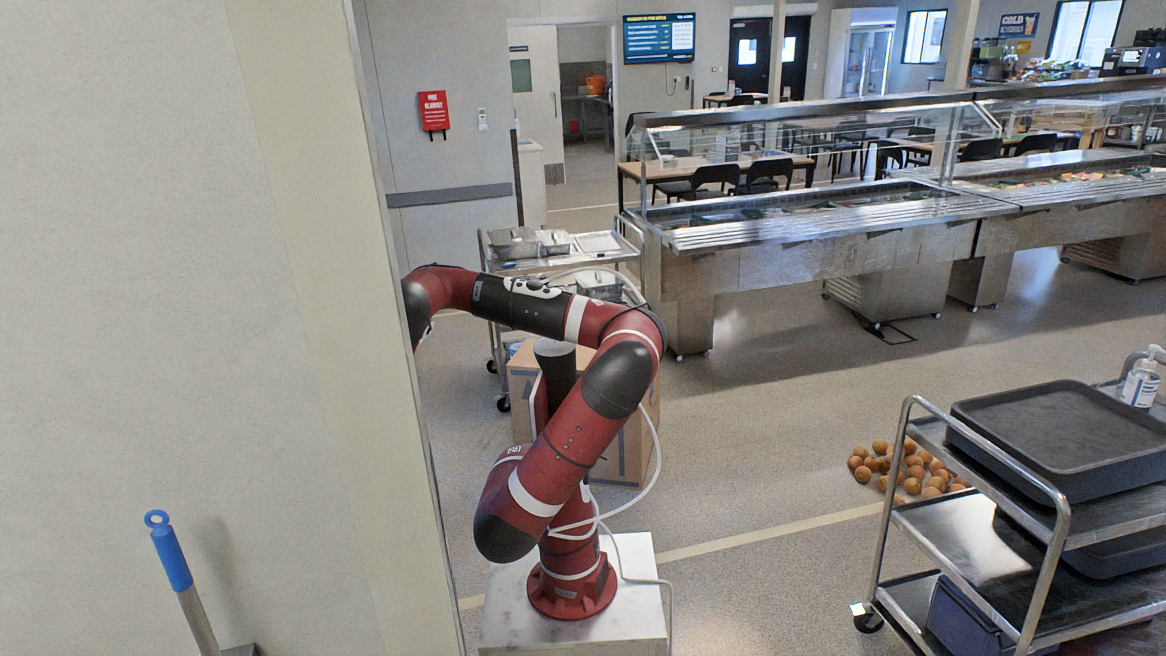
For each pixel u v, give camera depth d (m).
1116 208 4.565
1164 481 1.641
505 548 1.139
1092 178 4.950
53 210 0.731
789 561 2.570
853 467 3.033
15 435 0.815
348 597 1.041
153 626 0.971
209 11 0.696
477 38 4.695
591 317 1.146
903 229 4.174
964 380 3.796
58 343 0.786
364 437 0.825
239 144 0.752
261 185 0.775
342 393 0.794
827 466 3.114
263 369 0.862
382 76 4.635
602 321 1.140
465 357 4.390
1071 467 1.561
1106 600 1.708
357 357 0.781
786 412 3.570
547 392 1.242
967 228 4.301
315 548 0.990
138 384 0.828
